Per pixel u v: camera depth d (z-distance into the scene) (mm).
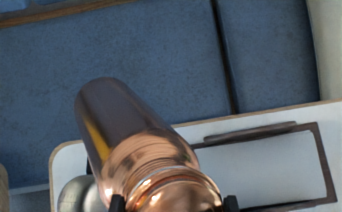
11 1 942
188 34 930
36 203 1361
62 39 972
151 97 906
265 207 546
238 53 903
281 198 534
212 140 536
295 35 895
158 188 225
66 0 971
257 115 584
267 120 580
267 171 544
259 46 900
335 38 791
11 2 946
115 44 950
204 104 886
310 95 859
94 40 960
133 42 945
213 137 535
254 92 877
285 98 865
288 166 541
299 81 869
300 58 881
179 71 912
